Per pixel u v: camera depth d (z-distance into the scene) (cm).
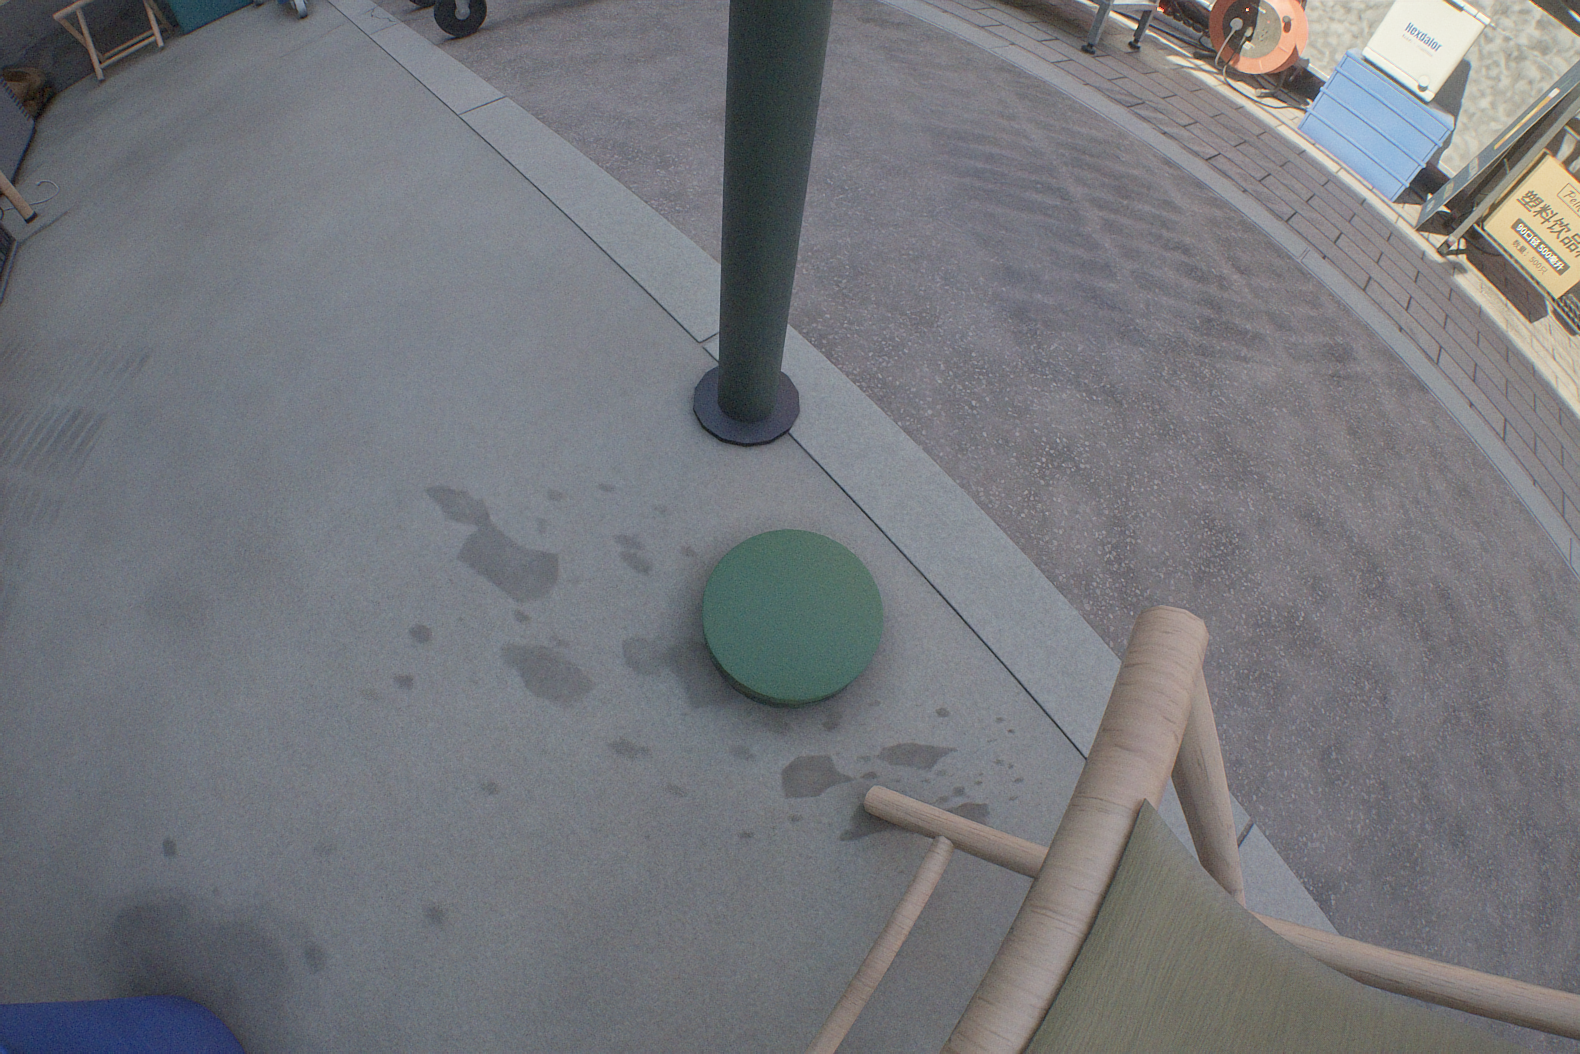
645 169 84.6
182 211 83.4
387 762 47.1
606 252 75.2
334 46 116.4
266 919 39.4
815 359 68.1
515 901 43.1
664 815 47.1
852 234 79.2
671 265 74.1
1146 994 12.0
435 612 53.5
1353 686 53.3
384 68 106.4
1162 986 12.2
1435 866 42.9
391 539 56.5
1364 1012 11.6
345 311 70.2
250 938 38.3
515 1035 37.9
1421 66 89.4
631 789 47.9
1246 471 65.9
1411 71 92.3
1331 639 55.9
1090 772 15.7
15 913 33.7
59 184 94.7
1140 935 12.7
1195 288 81.7
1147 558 59.5
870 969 36.6
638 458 61.7
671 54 105.5
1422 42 85.4
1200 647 16.5
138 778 42.9
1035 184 89.9
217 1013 34.5
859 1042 39.1
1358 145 117.5
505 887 43.5
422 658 51.5
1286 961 12.8
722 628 49.5
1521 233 88.4
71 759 42.3
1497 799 45.8
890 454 63.0
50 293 74.5
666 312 70.8
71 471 57.7
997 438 65.1
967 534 59.4
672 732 50.2
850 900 44.6
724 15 117.9
